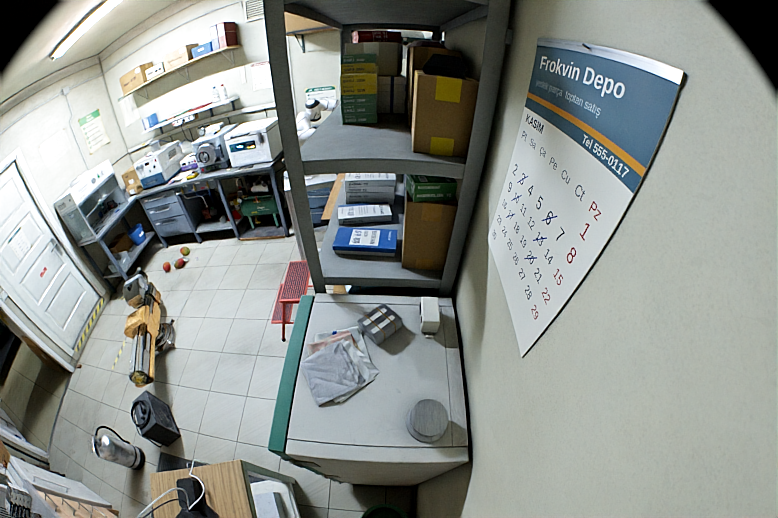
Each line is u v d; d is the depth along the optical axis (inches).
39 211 41.77
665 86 2.72
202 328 82.56
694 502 2.69
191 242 111.37
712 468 2.53
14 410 48.08
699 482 2.78
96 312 82.66
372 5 14.47
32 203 36.84
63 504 23.45
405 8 15.49
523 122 11.87
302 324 28.43
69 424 55.08
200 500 29.04
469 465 21.67
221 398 68.96
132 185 83.53
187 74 61.65
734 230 2.30
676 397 4.29
